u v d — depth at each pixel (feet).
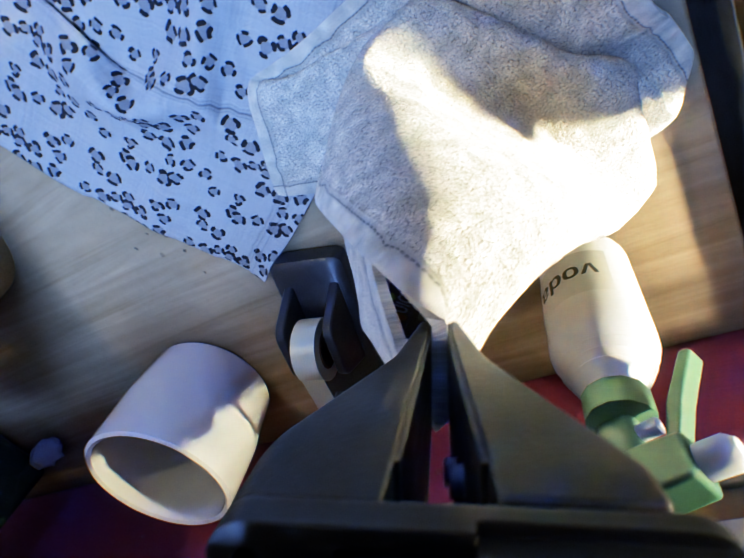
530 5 0.779
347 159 0.673
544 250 0.599
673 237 1.116
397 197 0.556
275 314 1.470
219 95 1.081
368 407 0.285
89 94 1.086
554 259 0.665
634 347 0.879
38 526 2.251
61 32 1.062
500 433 0.251
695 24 1.114
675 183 1.049
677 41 0.874
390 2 0.921
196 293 1.481
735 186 1.286
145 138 1.200
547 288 1.088
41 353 1.788
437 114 0.707
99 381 1.820
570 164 0.870
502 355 1.402
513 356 1.397
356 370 1.436
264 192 1.232
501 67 0.822
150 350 1.668
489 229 0.531
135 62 1.102
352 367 1.293
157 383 1.432
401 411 0.279
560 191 0.697
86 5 1.046
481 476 0.230
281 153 1.129
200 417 1.375
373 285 0.585
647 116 0.932
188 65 1.017
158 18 1.032
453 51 0.815
